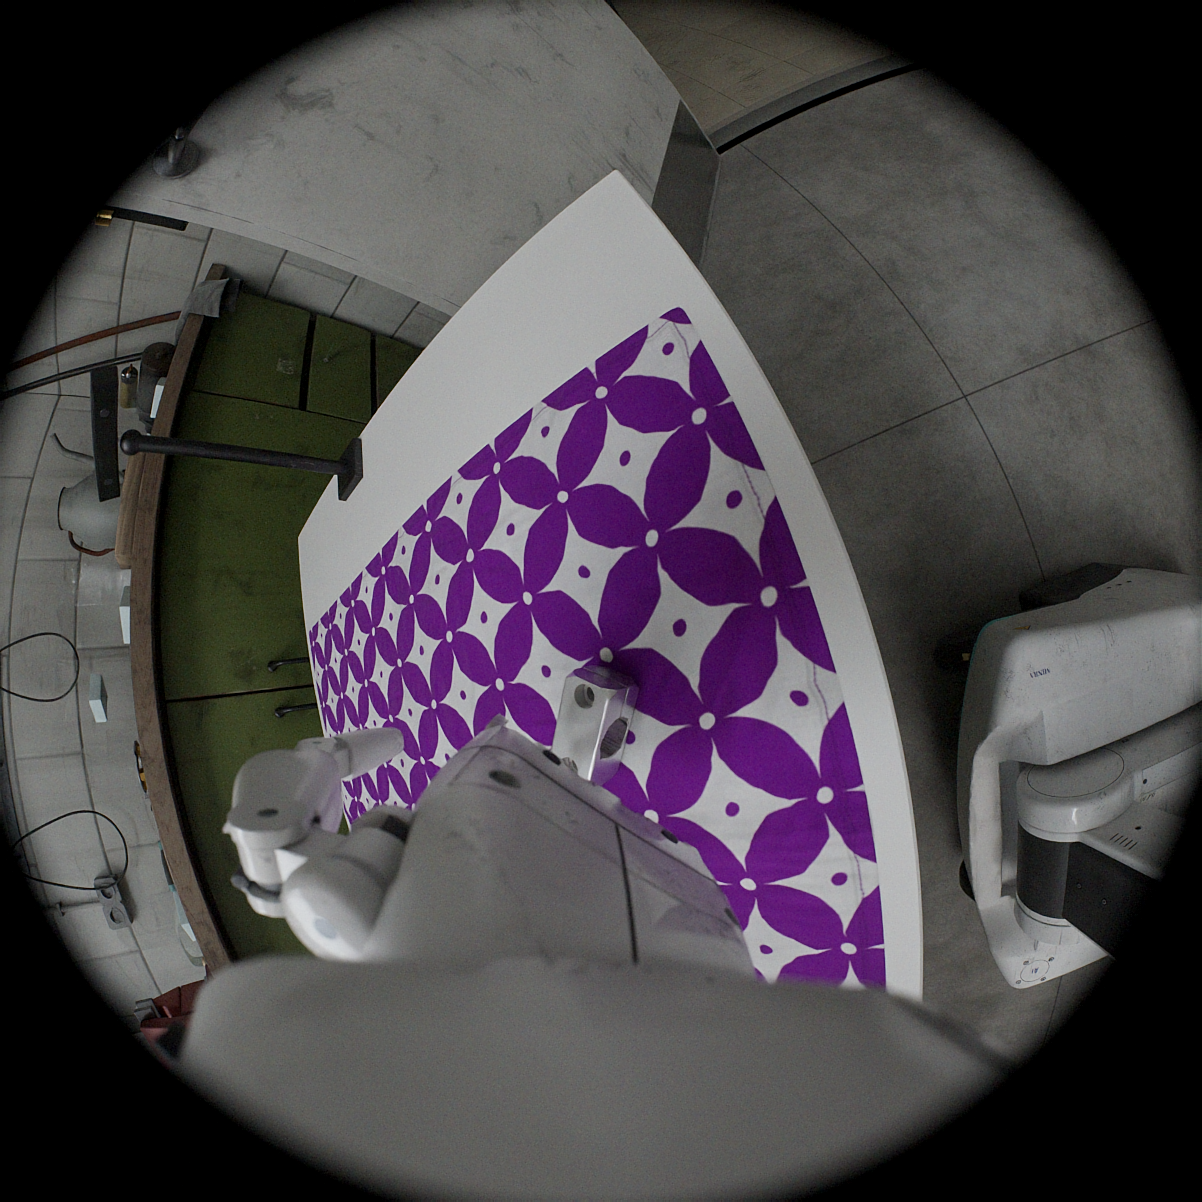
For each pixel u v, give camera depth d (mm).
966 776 400
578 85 407
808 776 173
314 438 904
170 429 560
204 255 612
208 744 544
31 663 501
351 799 514
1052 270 376
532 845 55
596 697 207
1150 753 174
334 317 1071
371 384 1156
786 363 798
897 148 507
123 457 843
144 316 642
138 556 484
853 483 738
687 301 202
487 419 304
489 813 57
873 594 724
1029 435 501
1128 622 227
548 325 265
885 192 570
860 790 157
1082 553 451
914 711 670
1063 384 432
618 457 233
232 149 167
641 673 227
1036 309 431
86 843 496
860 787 158
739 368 188
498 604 295
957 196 462
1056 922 196
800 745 176
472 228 433
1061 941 181
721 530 198
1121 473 375
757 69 649
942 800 619
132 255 451
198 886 403
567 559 256
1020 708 312
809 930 165
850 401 724
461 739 329
